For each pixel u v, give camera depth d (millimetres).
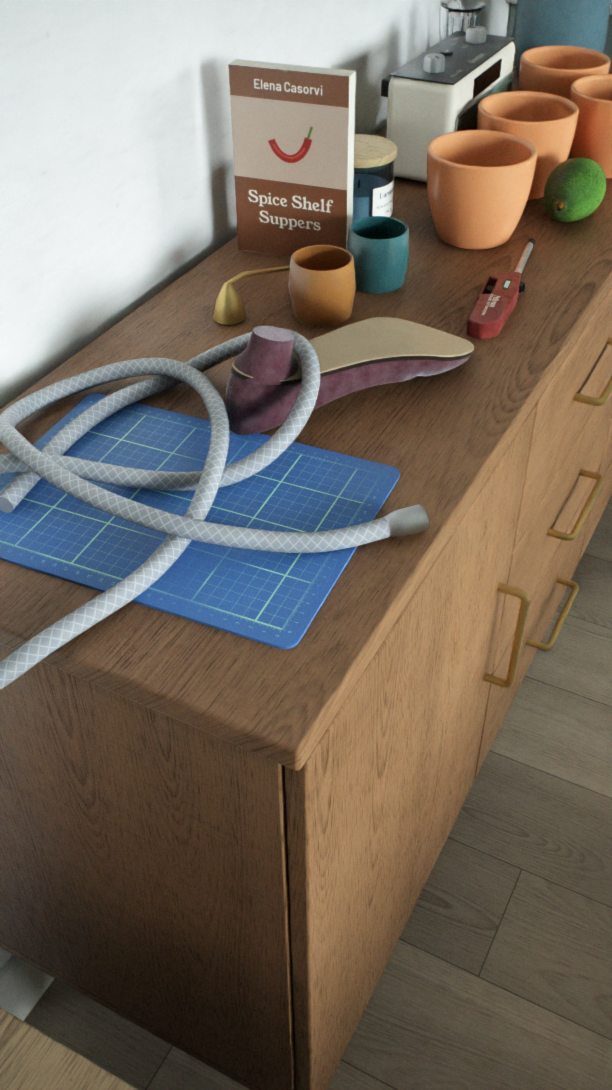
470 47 1302
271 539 728
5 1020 804
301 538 731
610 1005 1307
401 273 1051
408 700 834
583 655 1775
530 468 1011
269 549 731
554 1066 1250
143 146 999
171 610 698
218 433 804
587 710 1680
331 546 735
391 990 1325
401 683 794
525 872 1453
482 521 883
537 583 1298
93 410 863
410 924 1395
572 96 1264
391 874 1001
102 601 683
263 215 1107
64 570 730
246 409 842
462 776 1223
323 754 659
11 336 911
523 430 923
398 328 920
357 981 1011
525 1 1529
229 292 998
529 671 1748
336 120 1013
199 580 721
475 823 1517
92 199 954
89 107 912
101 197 965
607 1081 1236
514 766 1596
